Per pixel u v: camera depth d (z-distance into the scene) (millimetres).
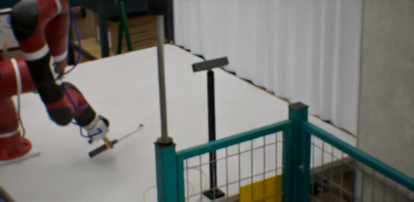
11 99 3417
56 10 3037
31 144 3528
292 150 3096
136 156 3459
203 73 4260
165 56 4491
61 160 3444
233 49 4226
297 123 3041
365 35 2886
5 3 7395
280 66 3910
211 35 4343
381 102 2892
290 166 3104
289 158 3089
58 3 3035
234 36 4196
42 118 3818
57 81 3104
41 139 3624
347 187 4915
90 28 7611
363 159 2788
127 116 3815
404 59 2754
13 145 3454
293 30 3764
